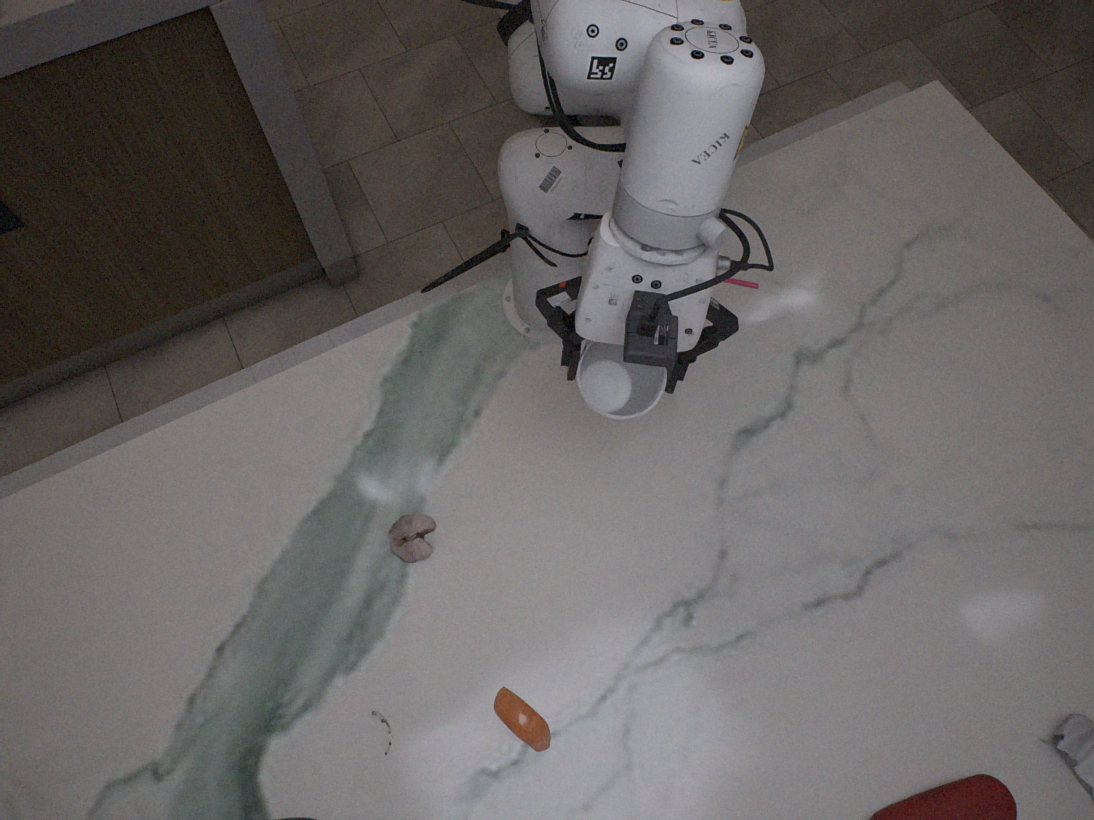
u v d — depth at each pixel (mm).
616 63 536
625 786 875
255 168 1640
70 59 1275
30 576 969
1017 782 873
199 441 1038
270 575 969
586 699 911
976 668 922
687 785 875
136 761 887
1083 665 922
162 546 983
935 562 971
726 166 529
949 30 2396
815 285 1127
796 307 1113
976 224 1167
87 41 1228
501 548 981
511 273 1137
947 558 973
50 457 1033
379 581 966
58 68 1278
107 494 1010
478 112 2272
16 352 1764
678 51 483
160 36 1312
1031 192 1190
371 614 950
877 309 1111
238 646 936
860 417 1047
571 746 892
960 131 1237
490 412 1052
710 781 877
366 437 1039
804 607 951
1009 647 931
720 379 1070
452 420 1048
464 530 990
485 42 2379
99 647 936
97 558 978
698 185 531
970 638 935
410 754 889
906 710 904
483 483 1014
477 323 1105
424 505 1003
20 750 891
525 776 880
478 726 901
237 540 986
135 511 1001
